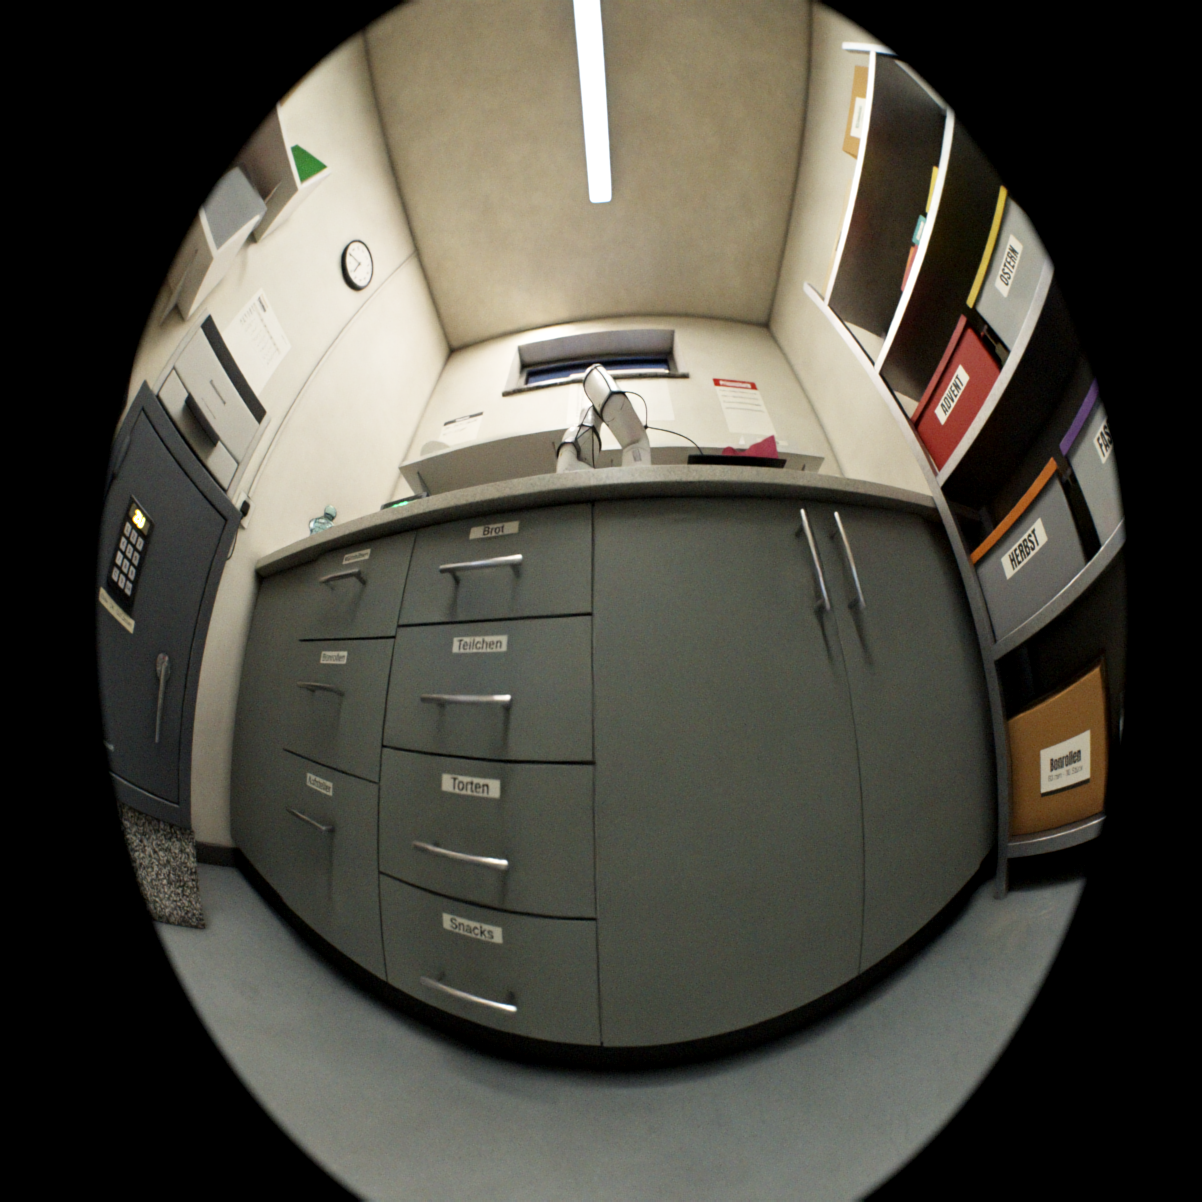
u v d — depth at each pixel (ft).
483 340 6.540
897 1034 0.465
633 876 1.260
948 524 1.597
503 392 5.466
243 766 1.437
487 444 3.886
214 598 0.960
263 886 1.170
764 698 1.488
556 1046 1.063
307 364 2.398
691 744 1.445
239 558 1.763
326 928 1.056
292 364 2.118
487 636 1.682
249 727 1.572
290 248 1.280
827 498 1.868
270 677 1.735
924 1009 0.457
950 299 1.089
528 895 1.242
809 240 3.612
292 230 1.146
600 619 1.680
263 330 1.423
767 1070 0.761
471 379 5.914
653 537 1.829
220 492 0.941
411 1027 0.961
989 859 0.914
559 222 4.506
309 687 1.483
